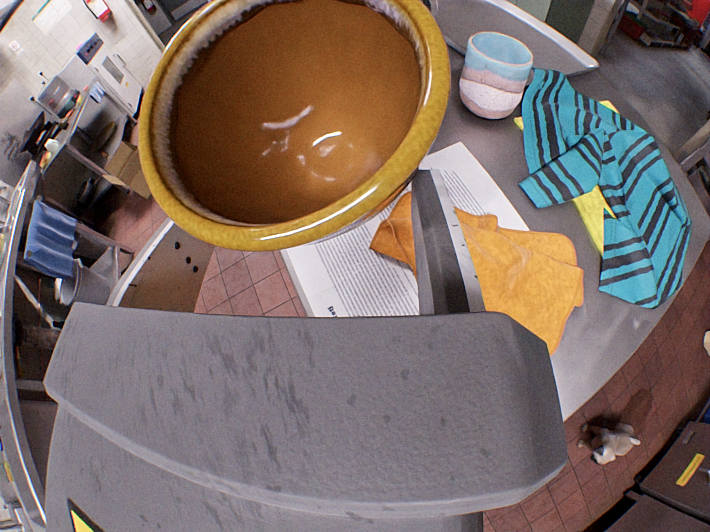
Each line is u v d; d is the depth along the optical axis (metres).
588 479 0.763
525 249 0.238
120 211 1.539
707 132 0.685
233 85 0.096
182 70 0.068
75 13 0.744
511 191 0.275
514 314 0.234
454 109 0.317
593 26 1.104
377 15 0.069
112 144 1.561
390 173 0.059
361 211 0.061
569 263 0.243
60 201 1.212
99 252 1.406
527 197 0.271
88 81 1.205
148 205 1.493
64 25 0.743
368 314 0.256
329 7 0.073
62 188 1.247
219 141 0.103
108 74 1.372
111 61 1.423
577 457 0.817
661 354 0.863
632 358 0.900
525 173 0.280
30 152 0.830
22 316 0.681
